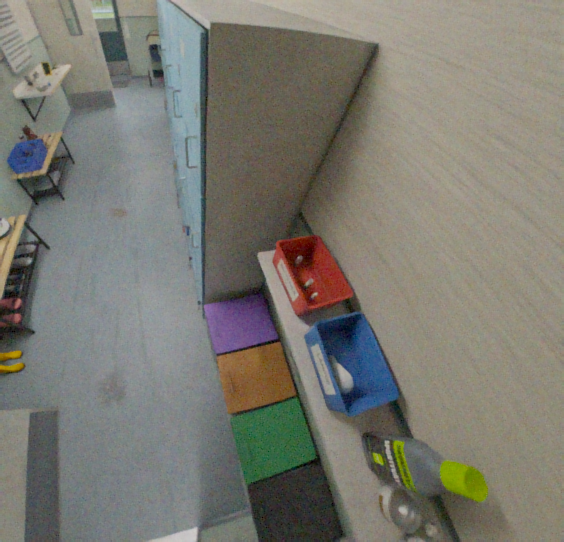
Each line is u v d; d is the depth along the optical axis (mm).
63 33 2820
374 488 445
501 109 251
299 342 623
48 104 2929
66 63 3155
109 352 1693
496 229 289
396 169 436
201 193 687
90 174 2802
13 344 1641
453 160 327
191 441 1430
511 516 294
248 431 1003
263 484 891
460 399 372
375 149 475
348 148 554
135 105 4039
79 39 2934
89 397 1512
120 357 1682
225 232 878
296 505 853
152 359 1698
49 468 1175
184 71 576
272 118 506
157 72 4700
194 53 405
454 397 383
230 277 1233
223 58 375
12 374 1526
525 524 277
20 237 2131
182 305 1948
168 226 2391
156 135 3407
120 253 2176
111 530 1132
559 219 222
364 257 585
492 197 286
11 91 2112
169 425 1472
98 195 2592
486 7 233
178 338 1800
